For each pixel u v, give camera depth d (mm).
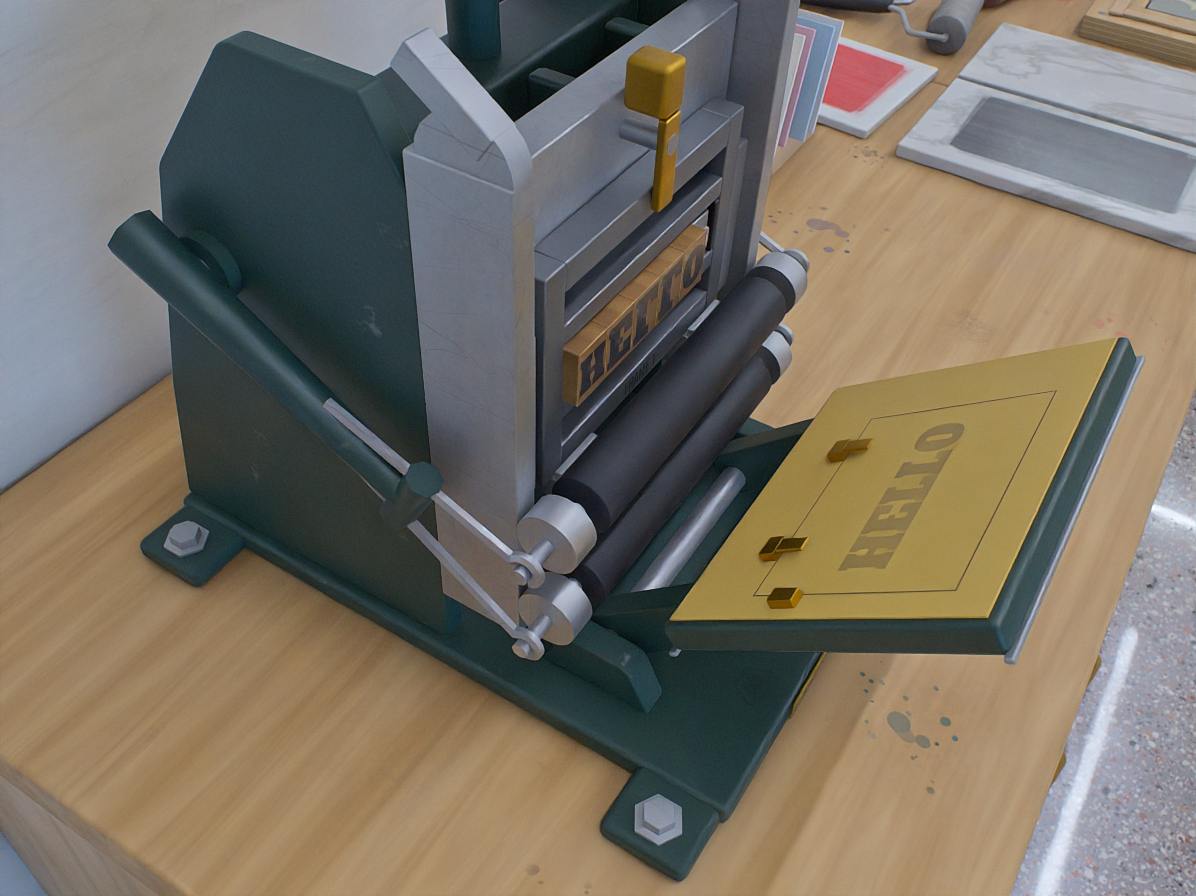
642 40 466
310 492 542
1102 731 1427
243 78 386
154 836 493
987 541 411
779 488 527
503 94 456
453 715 541
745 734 524
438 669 560
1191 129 961
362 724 536
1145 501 661
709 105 507
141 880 511
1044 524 408
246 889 478
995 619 376
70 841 615
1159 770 1391
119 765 516
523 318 390
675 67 418
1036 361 505
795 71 810
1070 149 927
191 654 560
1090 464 442
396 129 373
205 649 563
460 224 371
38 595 582
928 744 540
